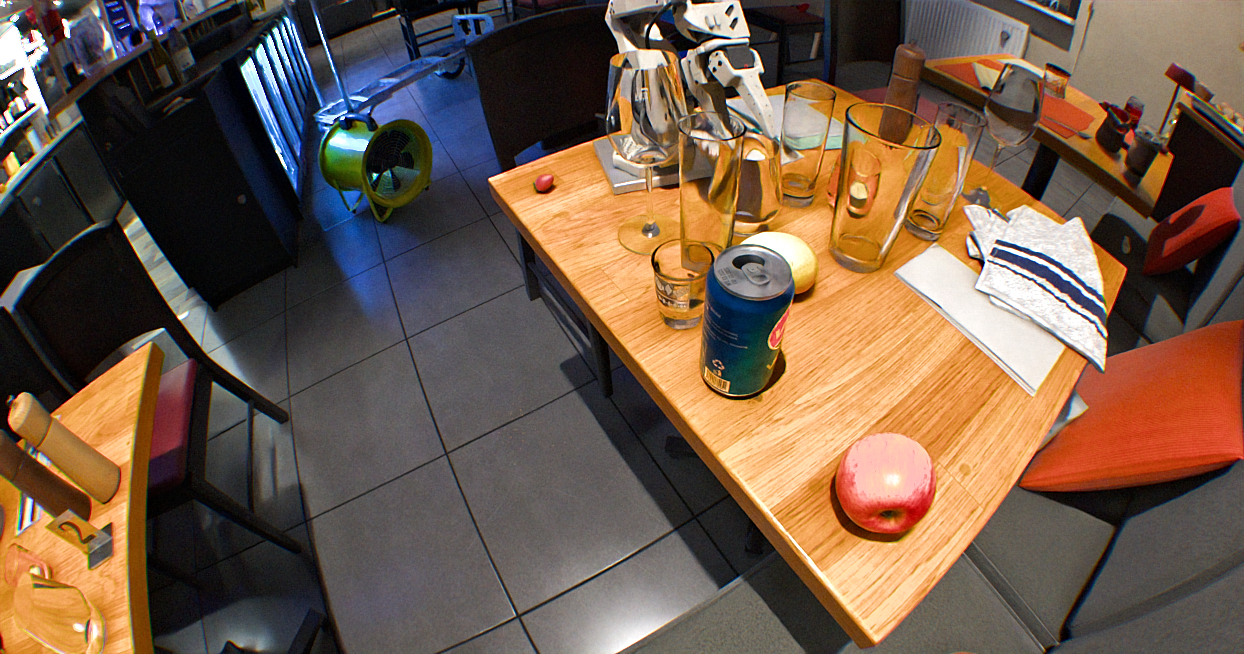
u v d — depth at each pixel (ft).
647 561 3.272
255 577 3.086
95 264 2.155
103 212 7.256
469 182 6.852
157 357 1.638
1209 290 2.012
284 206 6.102
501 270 5.452
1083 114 2.890
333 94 11.215
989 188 1.980
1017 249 1.473
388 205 6.035
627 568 3.245
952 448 1.139
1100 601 1.195
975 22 7.201
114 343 2.506
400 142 6.056
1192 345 1.324
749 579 1.855
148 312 2.533
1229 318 1.431
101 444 1.230
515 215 1.972
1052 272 1.360
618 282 1.639
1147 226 3.342
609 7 1.600
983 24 7.058
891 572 0.949
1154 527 1.173
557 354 4.594
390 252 5.869
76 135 6.122
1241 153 2.029
